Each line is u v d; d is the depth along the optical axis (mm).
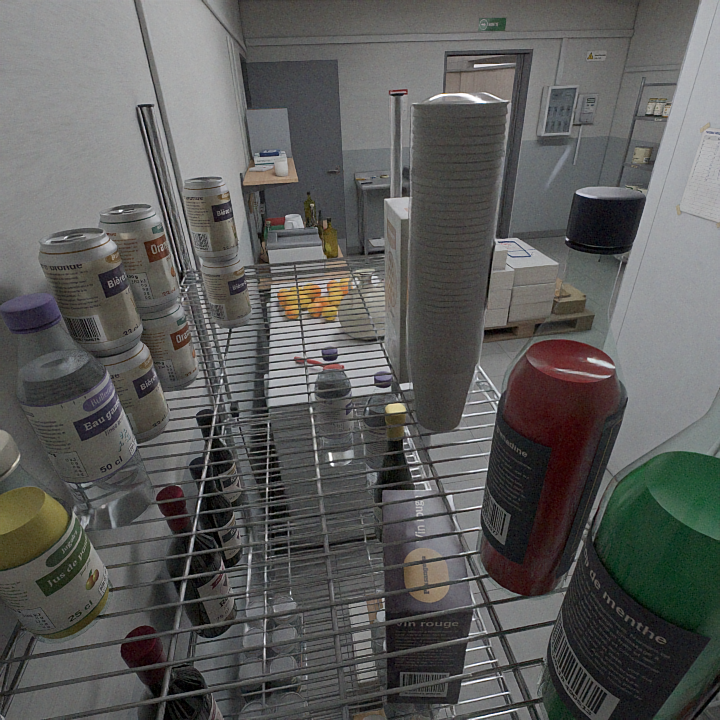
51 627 311
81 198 562
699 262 1732
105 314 424
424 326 436
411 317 451
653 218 1929
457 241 383
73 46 586
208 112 1668
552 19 4719
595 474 272
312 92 4554
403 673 596
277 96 4528
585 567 212
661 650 183
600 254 218
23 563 279
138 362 466
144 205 517
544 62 4918
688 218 1757
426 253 401
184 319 570
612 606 194
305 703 833
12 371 392
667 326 1921
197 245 670
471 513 2218
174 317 552
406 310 537
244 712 641
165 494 602
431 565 566
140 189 793
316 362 1763
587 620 213
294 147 4791
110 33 729
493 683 1587
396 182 961
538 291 3527
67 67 563
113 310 428
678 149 1764
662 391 1990
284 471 1766
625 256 4795
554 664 253
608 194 213
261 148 3233
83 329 425
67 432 345
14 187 425
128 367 458
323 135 4772
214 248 666
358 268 973
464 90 9474
